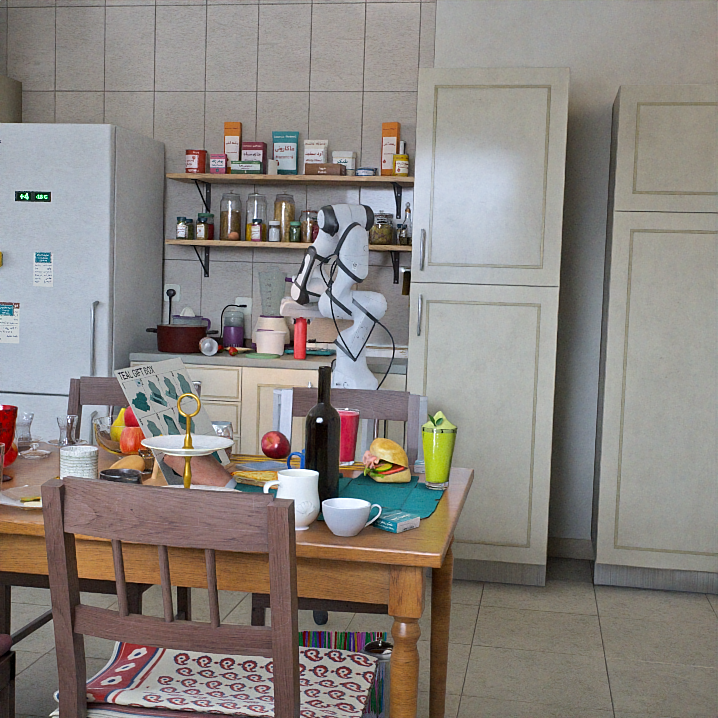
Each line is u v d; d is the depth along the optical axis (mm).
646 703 3156
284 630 1660
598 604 4118
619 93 4176
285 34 4871
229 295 5009
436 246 4228
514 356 4204
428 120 4198
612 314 4219
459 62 4739
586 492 4775
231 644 1687
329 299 3893
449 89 4175
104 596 4016
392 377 4299
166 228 5041
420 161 4215
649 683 3316
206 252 5010
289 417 3196
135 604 2852
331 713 1855
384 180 4587
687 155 4125
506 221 4172
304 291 4125
